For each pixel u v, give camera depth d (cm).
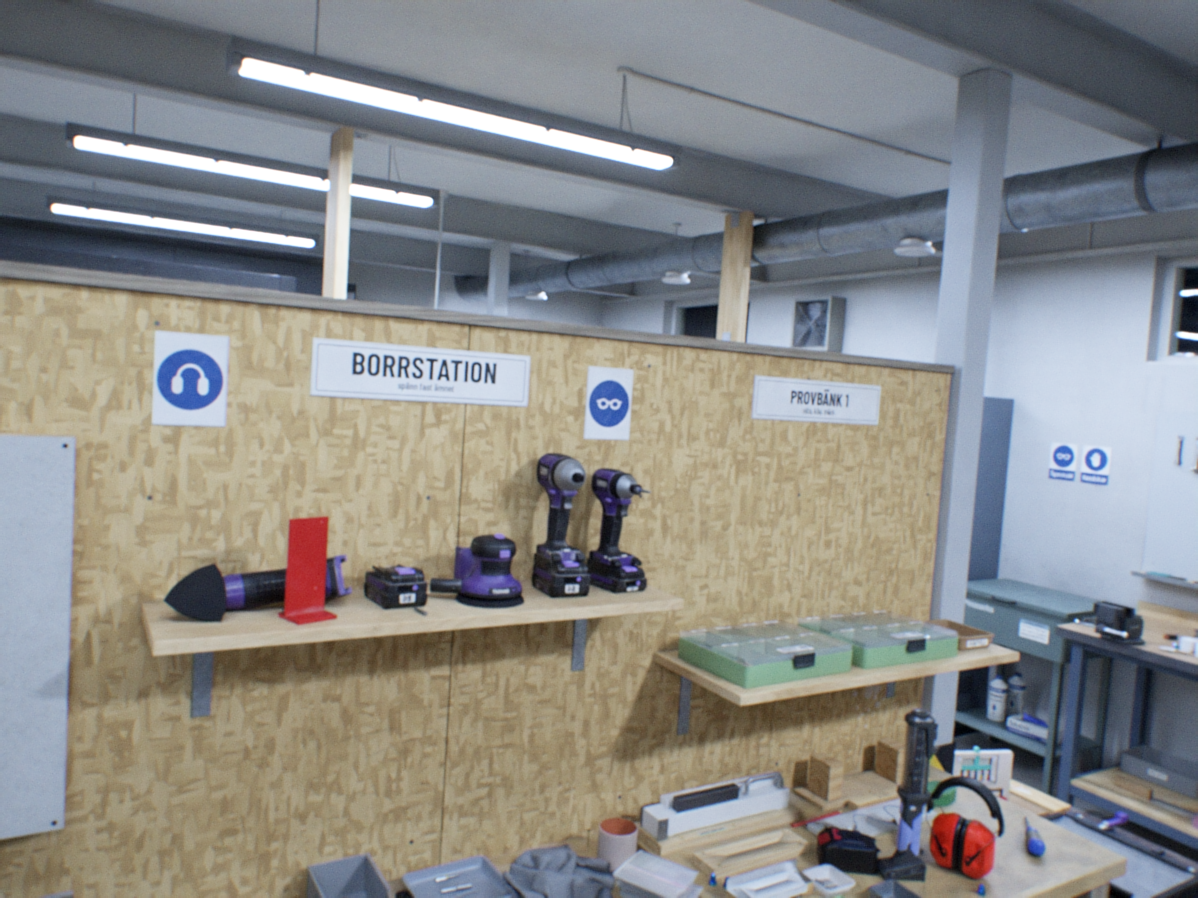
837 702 229.8
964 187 240.7
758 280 686.7
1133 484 452.6
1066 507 482.5
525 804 184.5
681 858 185.8
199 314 145.0
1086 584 472.1
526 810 184.7
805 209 462.3
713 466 202.3
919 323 568.9
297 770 159.6
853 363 222.2
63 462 132.0
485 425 172.6
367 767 166.3
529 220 589.7
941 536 244.1
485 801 179.6
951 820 187.3
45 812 134.7
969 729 515.4
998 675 481.4
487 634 176.7
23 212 604.0
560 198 546.6
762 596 213.3
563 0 267.2
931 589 245.1
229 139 456.8
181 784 149.7
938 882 183.0
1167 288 450.5
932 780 226.2
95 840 143.8
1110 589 461.2
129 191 615.8
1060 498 485.6
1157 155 280.5
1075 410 479.6
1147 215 450.1
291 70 259.4
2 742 131.1
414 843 172.4
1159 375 443.2
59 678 134.1
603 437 186.3
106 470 140.1
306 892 162.3
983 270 240.3
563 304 883.8
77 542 138.9
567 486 166.6
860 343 610.8
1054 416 489.7
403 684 168.5
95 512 139.8
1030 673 498.0
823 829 191.5
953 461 241.5
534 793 185.4
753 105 350.9
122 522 141.9
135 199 637.4
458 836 177.2
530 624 181.5
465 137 364.7
